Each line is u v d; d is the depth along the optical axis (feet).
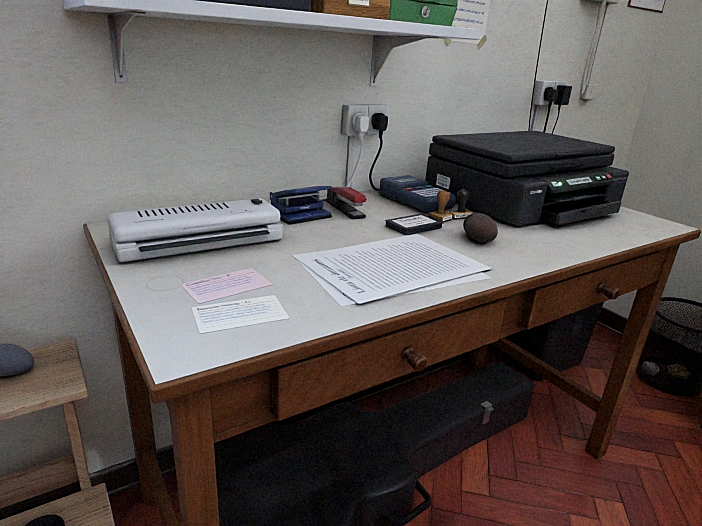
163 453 4.354
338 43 3.852
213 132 3.584
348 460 4.056
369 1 3.032
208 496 2.258
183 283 2.572
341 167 4.293
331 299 2.512
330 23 2.829
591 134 6.099
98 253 2.867
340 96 4.032
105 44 3.029
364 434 4.340
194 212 2.983
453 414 4.649
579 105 5.759
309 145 4.045
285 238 3.254
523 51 4.954
